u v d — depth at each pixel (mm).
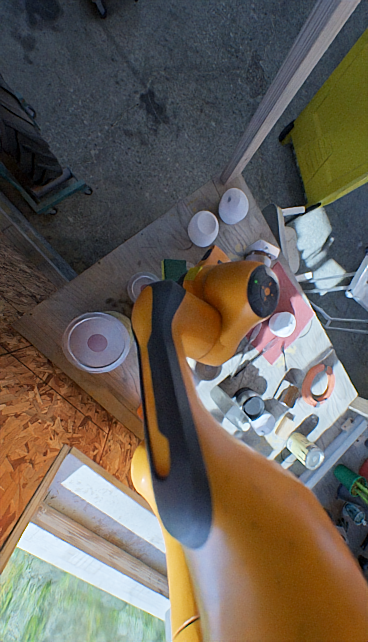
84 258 1433
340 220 2047
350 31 1779
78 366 437
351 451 1060
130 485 505
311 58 336
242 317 214
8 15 1148
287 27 1614
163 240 630
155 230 619
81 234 1407
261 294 204
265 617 78
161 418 126
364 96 1142
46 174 1044
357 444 1018
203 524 92
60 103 1271
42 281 1022
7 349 481
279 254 760
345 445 1000
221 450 113
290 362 851
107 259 592
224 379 769
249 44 1549
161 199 1525
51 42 1218
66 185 1341
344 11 286
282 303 794
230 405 612
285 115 1716
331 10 273
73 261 1416
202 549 95
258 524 93
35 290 868
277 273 767
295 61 333
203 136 1548
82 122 1318
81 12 1238
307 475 951
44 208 1225
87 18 1250
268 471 116
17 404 398
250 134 475
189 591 204
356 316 2312
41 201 1315
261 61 1594
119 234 1476
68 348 424
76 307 586
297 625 76
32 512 289
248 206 696
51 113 1266
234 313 220
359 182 1613
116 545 467
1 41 1155
